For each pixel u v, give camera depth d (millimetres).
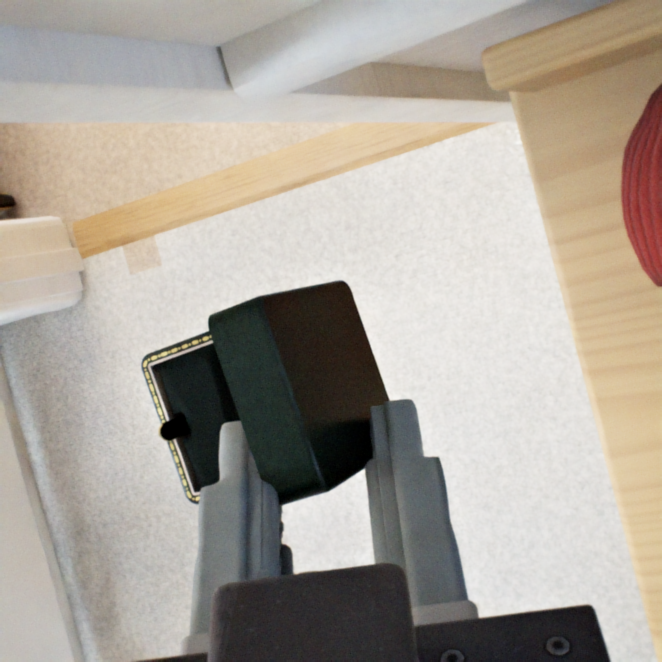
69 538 1786
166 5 359
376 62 543
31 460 1799
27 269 1588
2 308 1557
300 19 410
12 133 1711
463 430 1432
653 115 441
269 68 420
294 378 255
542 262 1349
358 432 276
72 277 1677
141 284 1640
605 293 505
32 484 1797
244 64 424
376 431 264
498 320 1387
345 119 573
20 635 1671
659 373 499
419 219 1416
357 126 1434
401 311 1448
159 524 1694
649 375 501
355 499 1524
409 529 235
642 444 507
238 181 1529
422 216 1413
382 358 1471
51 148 1680
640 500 512
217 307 1582
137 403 1678
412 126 1396
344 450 266
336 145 1450
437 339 1430
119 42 380
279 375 251
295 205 1497
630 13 432
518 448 1400
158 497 1687
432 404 1447
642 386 503
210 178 1551
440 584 222
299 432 251
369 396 290
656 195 428
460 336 1414
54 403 1756
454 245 1399
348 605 179
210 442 327
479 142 1363
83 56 363
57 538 1798
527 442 1394
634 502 513
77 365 1722
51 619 1727
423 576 224
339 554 1550
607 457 517
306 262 1503
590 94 494
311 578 185
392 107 575
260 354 252
